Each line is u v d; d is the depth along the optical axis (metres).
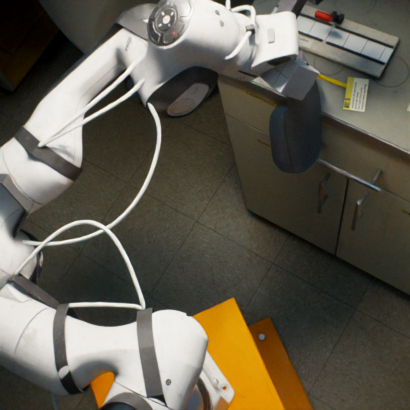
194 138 2.178
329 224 1.625
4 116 2.362
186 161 2.148
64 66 2.405
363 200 1.306
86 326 0.848
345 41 1.152
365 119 1.098
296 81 0.863
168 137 2.197
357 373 1.782
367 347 1.805
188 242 2.031
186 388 0.801
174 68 0.772
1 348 0.832
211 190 2.089
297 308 1.886
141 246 2.054
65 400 1.897
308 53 1.172
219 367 1.153
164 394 0.780
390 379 1.759
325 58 1.161
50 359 0.809
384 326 1.820
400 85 1.112
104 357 0.803
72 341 0.818
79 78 0.870
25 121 2.335
